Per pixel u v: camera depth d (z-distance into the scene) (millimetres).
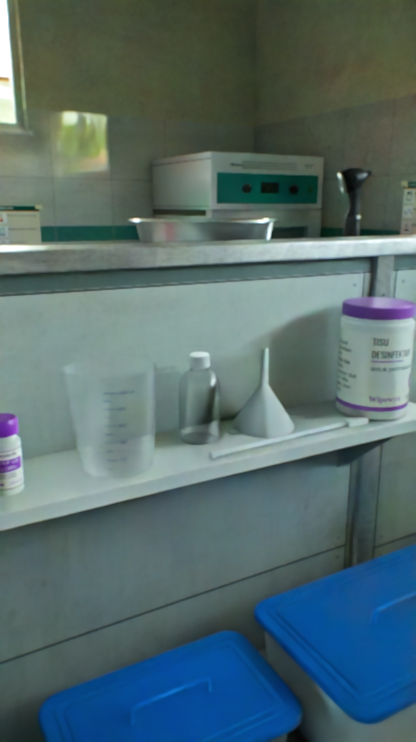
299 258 998
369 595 1061
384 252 1086
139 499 973
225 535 1078
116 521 962
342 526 1223
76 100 2907
